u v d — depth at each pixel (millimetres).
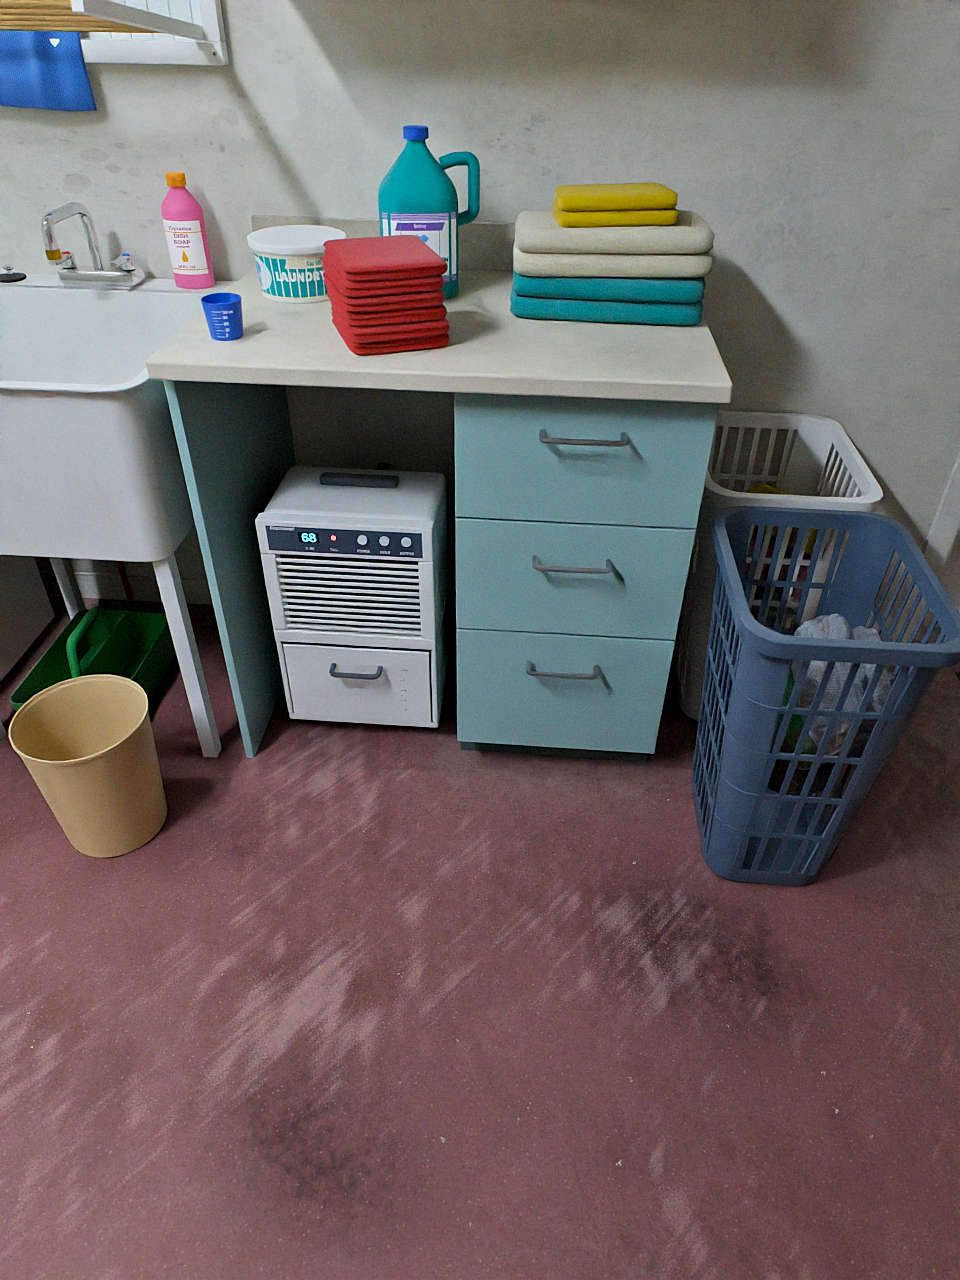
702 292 1445
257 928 1549
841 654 1230
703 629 1830
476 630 1629
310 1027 1403
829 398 1886
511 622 1610
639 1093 1325
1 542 1552
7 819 1744
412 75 1583
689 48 1525
